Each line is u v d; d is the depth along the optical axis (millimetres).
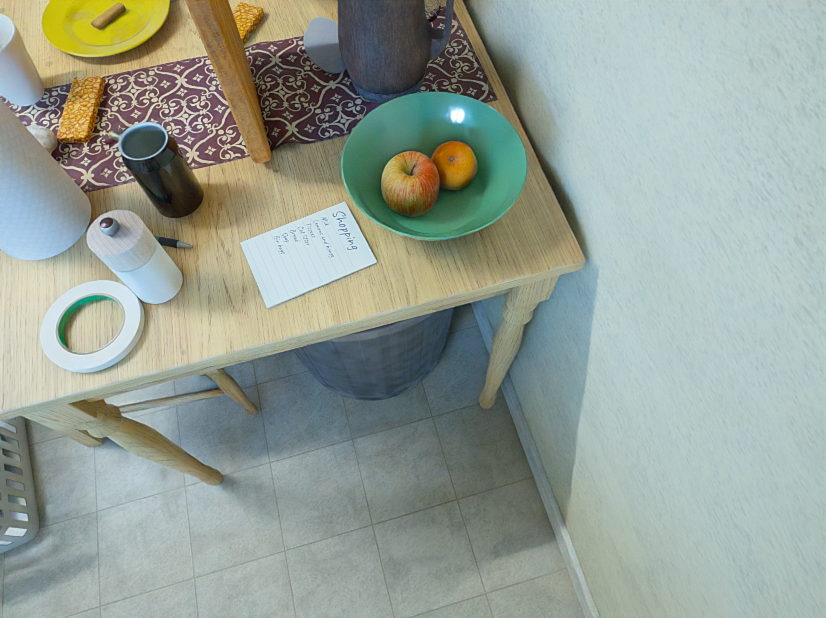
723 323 529
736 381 532
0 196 644
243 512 1317
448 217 756
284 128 823
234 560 1274
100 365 673
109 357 675
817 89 374
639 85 562
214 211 777
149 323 707
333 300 715
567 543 1210
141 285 674
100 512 1324
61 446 1391
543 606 1223
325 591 1243
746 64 426
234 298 719
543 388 1132
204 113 852
